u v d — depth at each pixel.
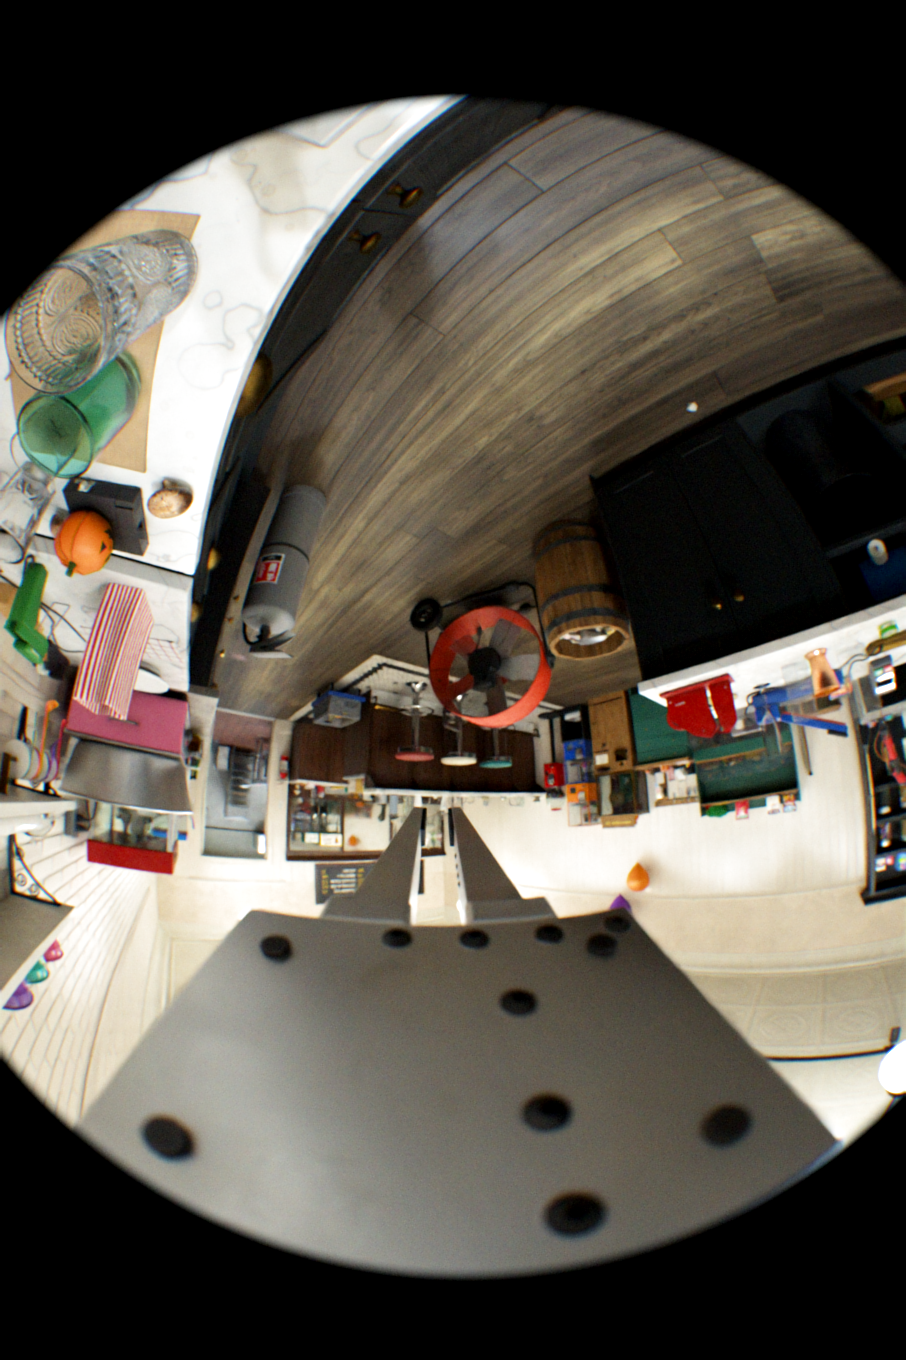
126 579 0.370
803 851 2.260
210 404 0.186
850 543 0.532
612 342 0.706
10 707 0.403
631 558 1.049
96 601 0.399
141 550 0.295
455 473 1.262
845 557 0.582
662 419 0.946
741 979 2.076
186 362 0.143
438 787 3.898
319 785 4.830
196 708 1.060
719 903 2.745
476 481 1.301
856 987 1.076
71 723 0.645
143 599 0.406
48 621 0.414
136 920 1.703
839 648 0.616
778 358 0.567
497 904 0.081
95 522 0.217
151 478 0.234
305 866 4.544
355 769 3.607
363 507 1.405
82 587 0.357
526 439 1.102
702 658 0.830
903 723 1.708
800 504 0.751
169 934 2.869
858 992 1.008
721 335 0.577
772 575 0.703
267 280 0.106
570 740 4.300
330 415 0.959
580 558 1.374
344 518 1.457
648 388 0.839
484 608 2.026
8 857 0.333
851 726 2.157
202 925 3.281
